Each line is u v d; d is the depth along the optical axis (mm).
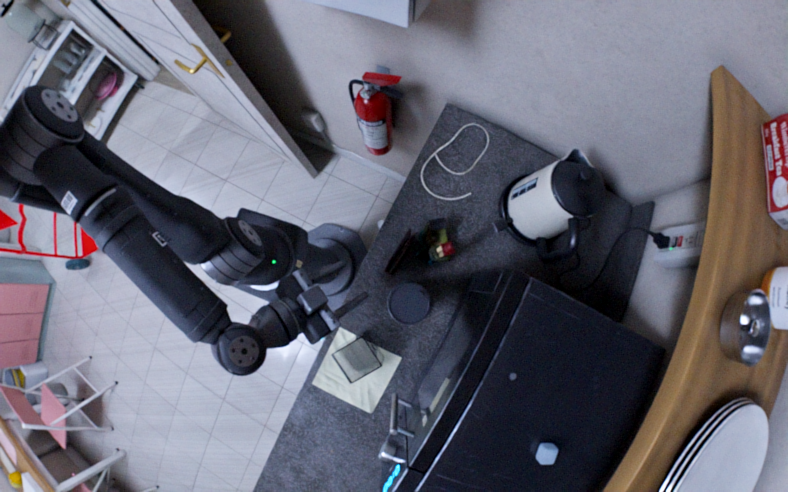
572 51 416
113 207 267
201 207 472
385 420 648
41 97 173
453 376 434
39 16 807
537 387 398
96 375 1508
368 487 625
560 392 396
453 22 487
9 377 1198
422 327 673
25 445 809
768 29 151
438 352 608
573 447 384
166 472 1434
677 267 480
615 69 395
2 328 1064
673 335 423
